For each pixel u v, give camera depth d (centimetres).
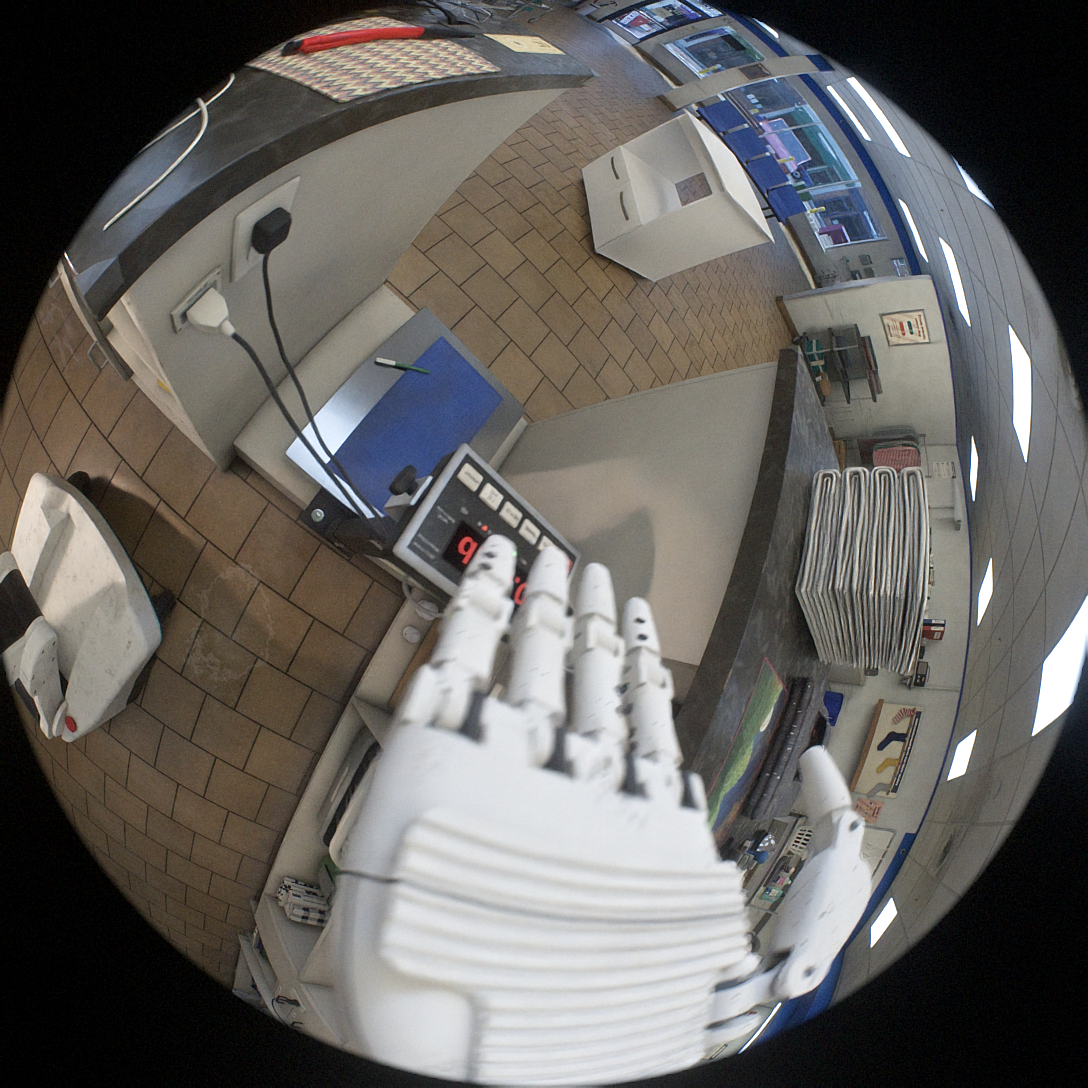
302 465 78.9
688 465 69.7
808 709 55.5
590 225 179.2
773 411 59.9
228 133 8.2
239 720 89.7
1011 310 86.7
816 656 70.3
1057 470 76.0
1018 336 92.7
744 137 280.0
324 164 20.5
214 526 88.7
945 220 135.2
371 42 10.4
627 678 12.6
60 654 33.7
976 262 115.8
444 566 32.0
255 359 26.7
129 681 48.7
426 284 126.7
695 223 141.0
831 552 53.4
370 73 12.6
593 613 13.4
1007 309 94.3
